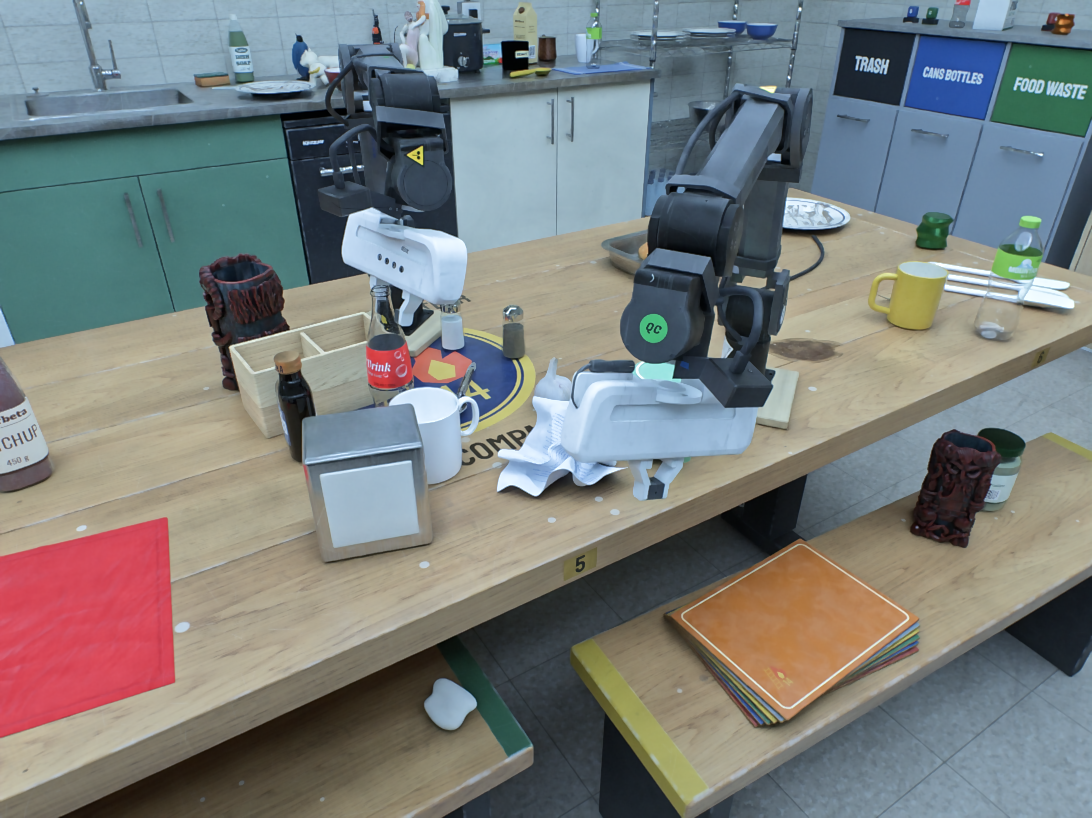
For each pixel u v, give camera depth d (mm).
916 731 1495
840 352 1239
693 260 622
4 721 639
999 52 2959
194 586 777
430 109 837
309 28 2916
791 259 1615
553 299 1424
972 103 3098
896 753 1453
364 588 776
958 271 1554
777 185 909
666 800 1089
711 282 632
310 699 711
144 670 685
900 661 1083
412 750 960
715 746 966
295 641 716
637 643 1110
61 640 715
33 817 604
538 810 1354
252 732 981
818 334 1297
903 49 3279
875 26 3331
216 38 2765
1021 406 2571
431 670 1067
